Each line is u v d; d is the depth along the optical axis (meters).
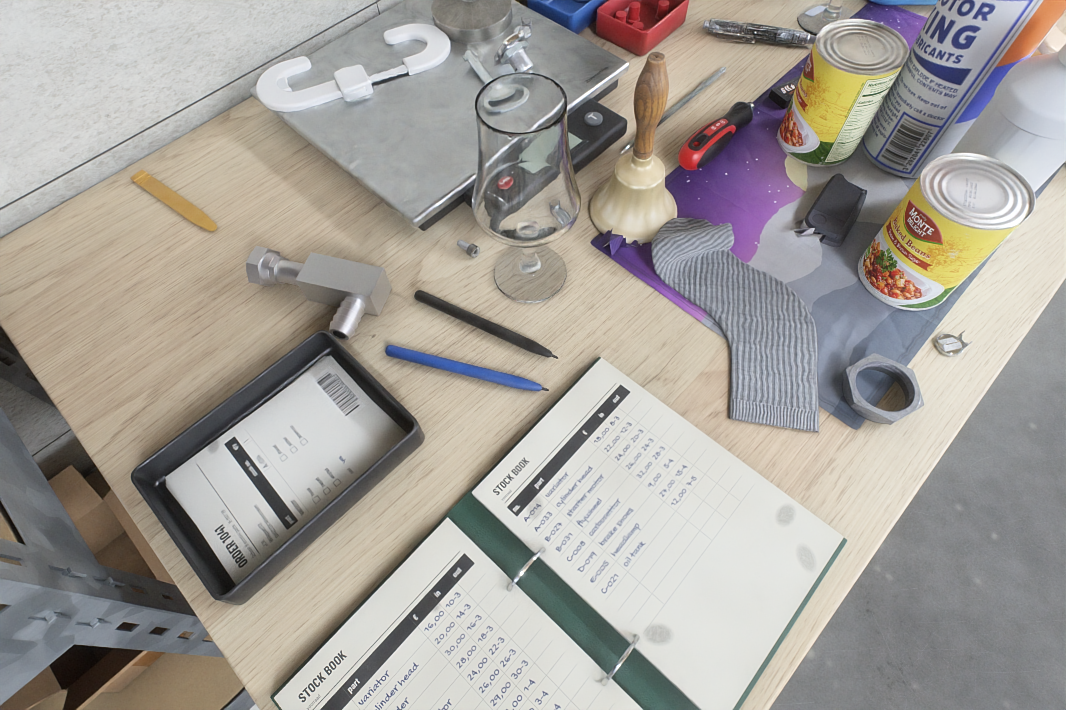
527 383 0.470
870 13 0.704
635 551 0.403
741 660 0.369
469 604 0.390
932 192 0.433
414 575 0.400
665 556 0.400
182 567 0.419
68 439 0.778
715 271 0.523
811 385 0.466
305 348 0.477
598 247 0.546
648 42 0.668
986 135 0.451
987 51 0.462
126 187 0.606
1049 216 0.546
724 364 0.483
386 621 0.387
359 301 0.500
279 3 0.636
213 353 0.505
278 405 0.469
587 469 0.432
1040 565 1.239
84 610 0.390
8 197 0.566
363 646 0.380
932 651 1.168
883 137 0.561
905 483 0.430
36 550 0.374
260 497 0.433
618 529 0.410
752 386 0.468
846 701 1.132
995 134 0.444
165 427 0.472
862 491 0.429
